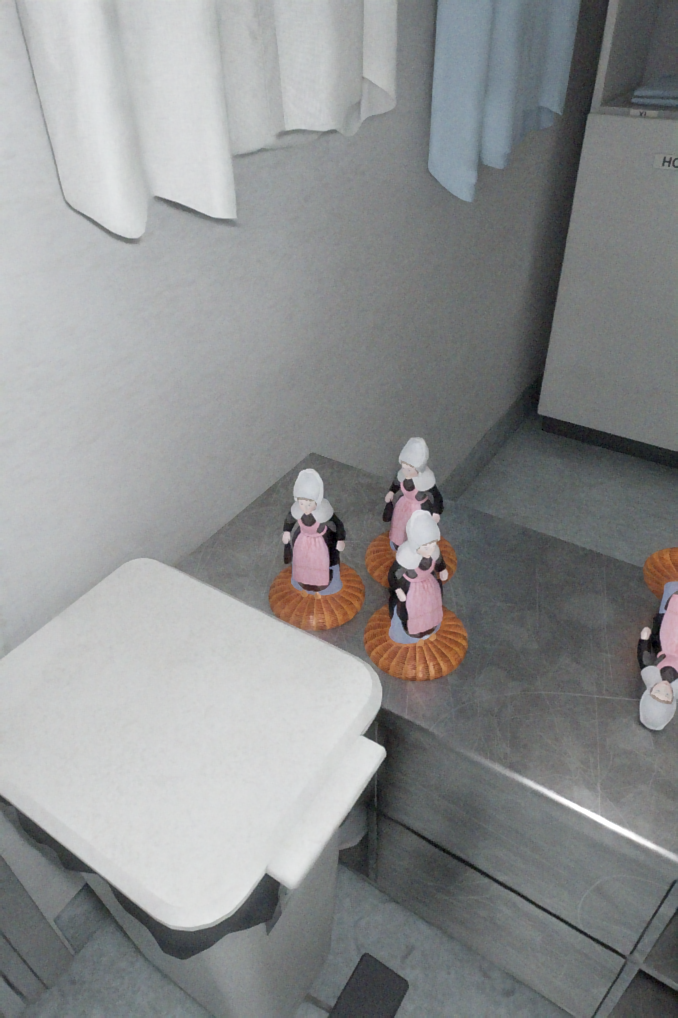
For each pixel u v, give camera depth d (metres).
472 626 0.709
